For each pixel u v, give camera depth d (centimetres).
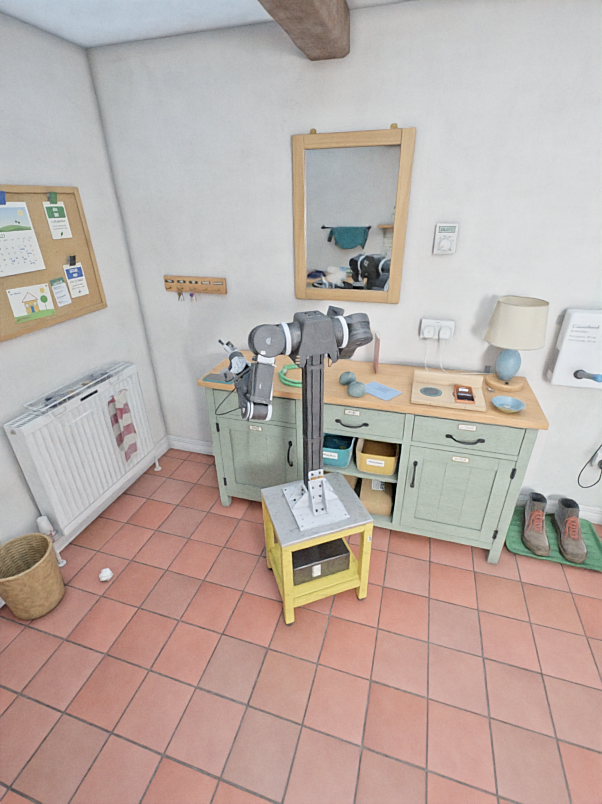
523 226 158.4
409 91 149.8
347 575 162.4
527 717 129.7
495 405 152.9
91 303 194.6
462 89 145.0
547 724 127.9
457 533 182.3
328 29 126.8
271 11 113.9
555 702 133.4
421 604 166.3
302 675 142.1
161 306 226.6
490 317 177.4
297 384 175.4
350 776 117.0
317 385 129.6
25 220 157.8
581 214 151.2
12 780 117.3
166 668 144.9
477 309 177.4
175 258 210.2
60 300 177.7
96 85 182.4
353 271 184.8
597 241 153.5
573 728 126.8
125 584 177.1
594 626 156.7
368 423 169.7
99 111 187.3
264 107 166.4
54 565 164.0
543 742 123.7
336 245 181.8
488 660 145.8
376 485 205.4
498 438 155.3
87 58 177.8
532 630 155.8
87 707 134.1
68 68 169.5
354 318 123.9
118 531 205.7
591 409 182.4
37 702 135.8
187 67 168.1
